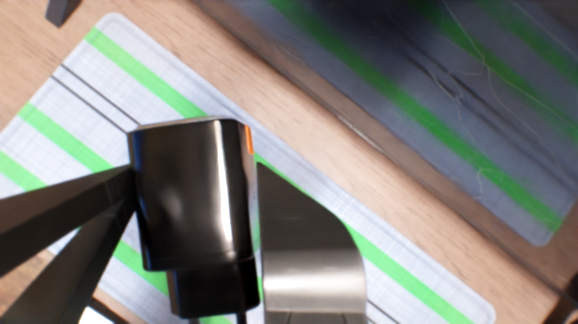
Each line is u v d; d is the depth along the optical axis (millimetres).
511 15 112
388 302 357
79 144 336
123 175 128
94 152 337
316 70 252
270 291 71
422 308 360
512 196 219
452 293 364
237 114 351
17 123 331
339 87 251
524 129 156
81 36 343
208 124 126
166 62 346
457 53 143
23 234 86
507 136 169
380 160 366
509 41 121
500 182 213
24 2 339
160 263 128
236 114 351
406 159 286
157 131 127
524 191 203
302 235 81
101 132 338
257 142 351
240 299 140
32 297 106
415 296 360
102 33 342
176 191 127
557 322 377
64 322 104
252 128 352
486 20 120
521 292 374
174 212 127
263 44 278
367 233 358
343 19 176
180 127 126
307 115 360
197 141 126
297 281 71
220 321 341
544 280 319
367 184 363
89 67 339
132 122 341
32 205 96
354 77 222
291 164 354
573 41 106
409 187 367
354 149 364
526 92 137
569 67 115
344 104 273
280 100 358
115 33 343
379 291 357
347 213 357
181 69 347
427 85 177
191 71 348
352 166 363
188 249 126
